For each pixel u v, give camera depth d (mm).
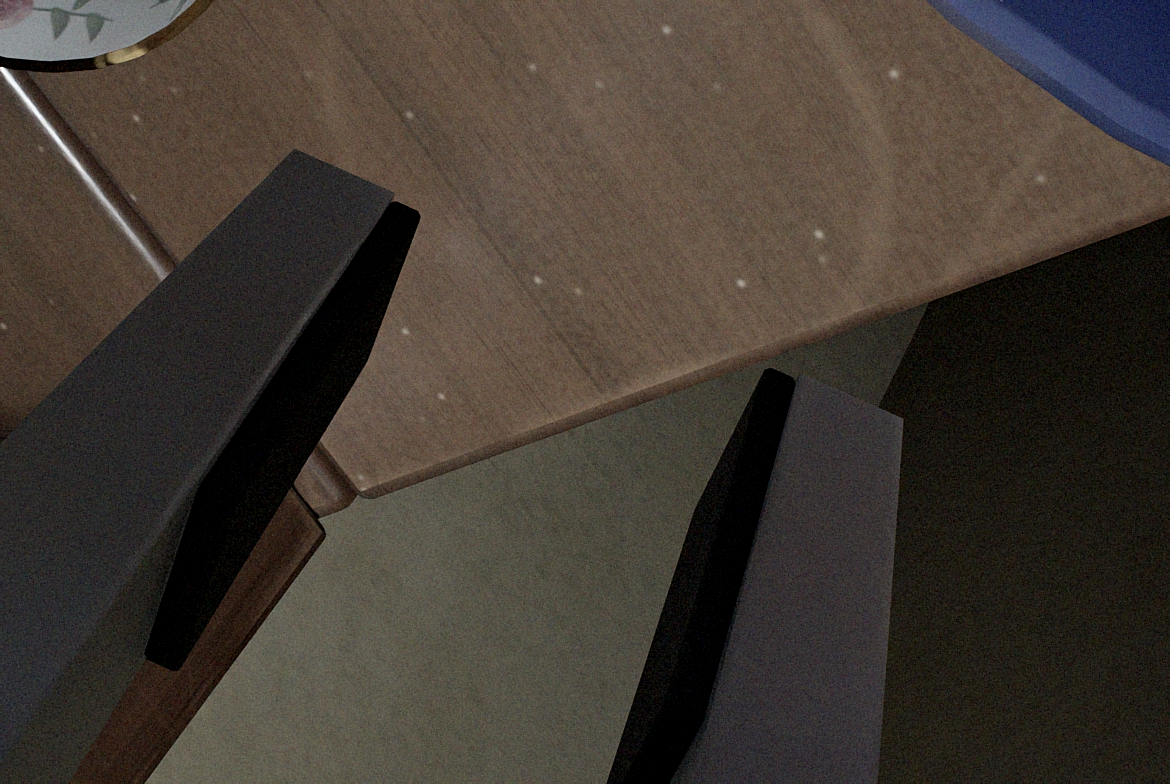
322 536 380
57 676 88
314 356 114
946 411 850
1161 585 663
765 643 105
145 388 106
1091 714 633
